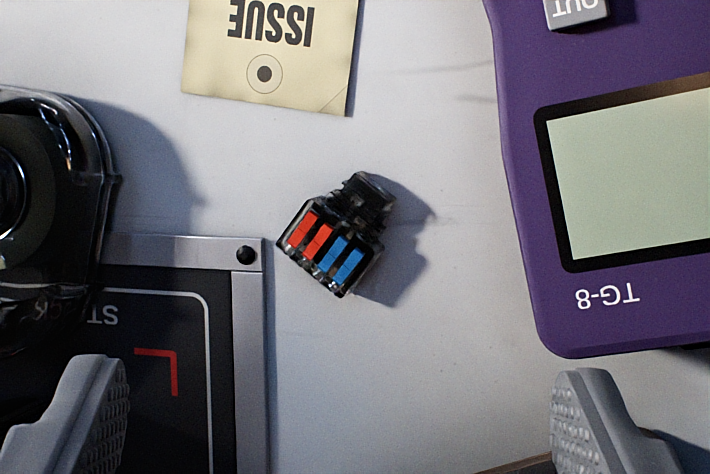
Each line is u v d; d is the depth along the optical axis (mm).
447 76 332
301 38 345
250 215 361
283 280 361
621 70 271
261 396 367
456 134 334
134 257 374
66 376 221
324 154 349
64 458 192
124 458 388
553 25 270
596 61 273
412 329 349
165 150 367
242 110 356
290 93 349
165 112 365
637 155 271
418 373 350
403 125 339
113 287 378
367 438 360
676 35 266
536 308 289
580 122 274
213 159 362
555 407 238
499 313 339
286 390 367
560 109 276
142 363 379
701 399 323
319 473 367
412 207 342
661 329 278
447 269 342
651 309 278
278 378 367
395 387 354
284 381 366
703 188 267
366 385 357
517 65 280
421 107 336
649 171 271
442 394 349
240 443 372
